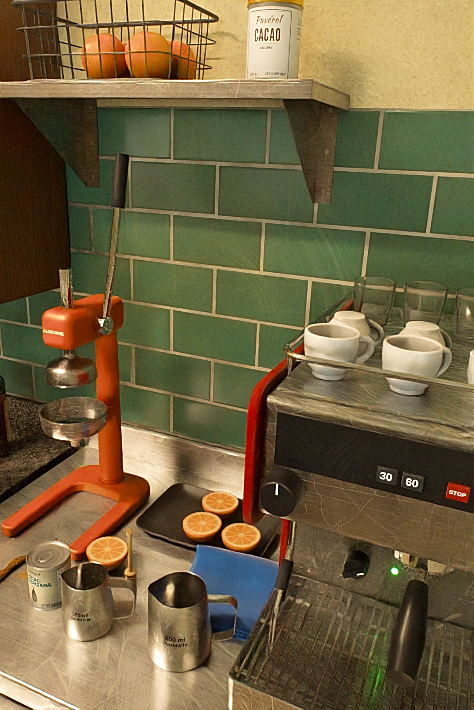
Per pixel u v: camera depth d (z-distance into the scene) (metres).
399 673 0.548
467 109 0.913
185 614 0.798
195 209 1.150
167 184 1.159
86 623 0.856
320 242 1.067
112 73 0.945
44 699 0.783
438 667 0.704
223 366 1.228
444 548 0.575
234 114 1.064
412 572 0.659
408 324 0.689
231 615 0.911
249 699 0.675
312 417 0.593
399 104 0.949
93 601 0.852
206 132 1.095
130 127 1.156
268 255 1.116
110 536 1.047
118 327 1.124
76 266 1.309
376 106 0.964
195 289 1.202
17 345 1.453
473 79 0.898
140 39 0.892
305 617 0.771
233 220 1.125
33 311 1.399
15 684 0.801
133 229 1.221
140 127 1.147
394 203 0.996
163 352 1.280
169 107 1.112
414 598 0.603
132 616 0.917
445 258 0.988
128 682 0.803
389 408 0.582
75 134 1.171
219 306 1.190
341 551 0.814
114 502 1.208
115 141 1.179
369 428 0.571
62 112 1.127
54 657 0.838
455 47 0.895
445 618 0.778
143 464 1.358
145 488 1.219
